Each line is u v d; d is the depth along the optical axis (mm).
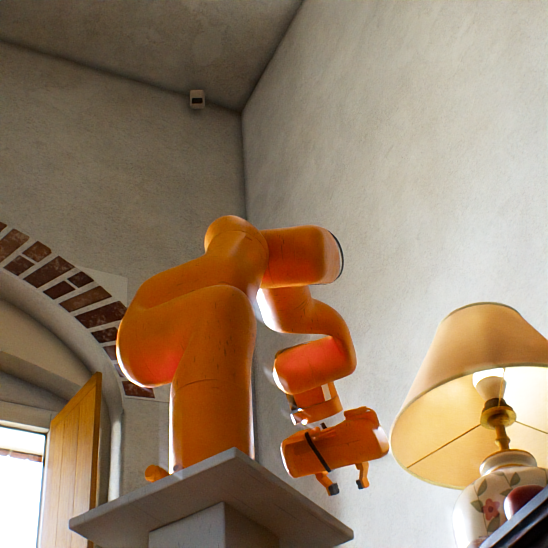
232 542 1218
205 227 4440
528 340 2104
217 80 4817
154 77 4788
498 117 2938
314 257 1693
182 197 4488
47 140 4377
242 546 1230
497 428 2152
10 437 3781
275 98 4577
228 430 1322
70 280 4005
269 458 3795
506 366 2003
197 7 4543
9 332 3927
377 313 3312
